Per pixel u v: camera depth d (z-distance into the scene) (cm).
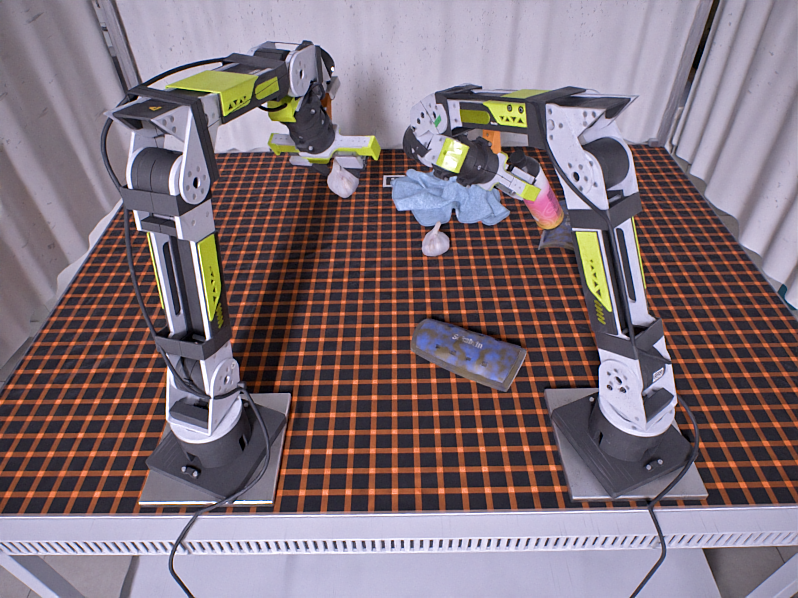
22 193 97.6
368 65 132.6
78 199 114.6
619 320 69.7
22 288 97.8
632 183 60.9
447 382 86.7
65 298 103.5
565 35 128.4
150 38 125.8
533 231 115.9
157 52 128.0
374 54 129.5
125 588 121.7
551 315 97.2
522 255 110.0
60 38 107.8
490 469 75.3
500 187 86.0
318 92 80.5
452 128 74.4
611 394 69.8
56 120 106.7
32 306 100.6
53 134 106.0
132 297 103.3
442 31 125.7
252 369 89.5
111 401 85.3
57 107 106.4
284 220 121.0
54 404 85.1
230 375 70.0
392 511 71.2
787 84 99.7
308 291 103.4
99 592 142.4
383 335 94.5
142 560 126.2
